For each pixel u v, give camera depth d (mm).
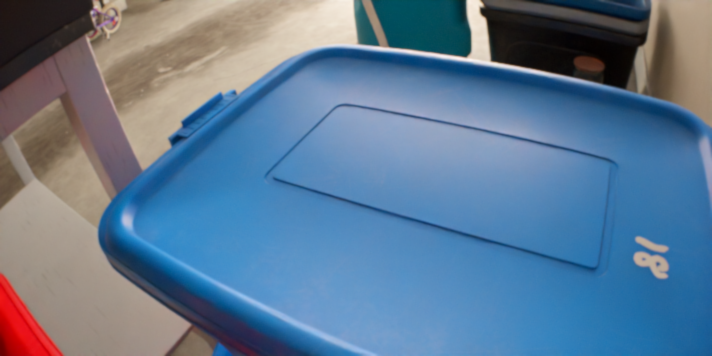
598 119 403
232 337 266
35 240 915
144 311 726
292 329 252
